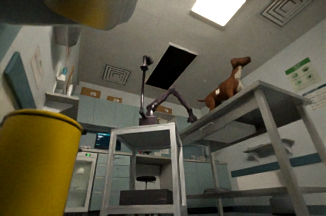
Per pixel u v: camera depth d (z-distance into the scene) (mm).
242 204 3097
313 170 2275
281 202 2154
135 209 1129
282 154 915
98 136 3215
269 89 1137
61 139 650
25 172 541
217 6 2296
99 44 2849
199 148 4225
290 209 2074
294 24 2592
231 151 3568
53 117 653
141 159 3031
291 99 1253
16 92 768
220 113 1425
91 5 546
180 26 2586
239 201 3164
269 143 2622
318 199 2168
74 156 708
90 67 3316
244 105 1229
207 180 3208
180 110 4534
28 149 572
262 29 2656
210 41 2831
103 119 3163
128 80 3654
